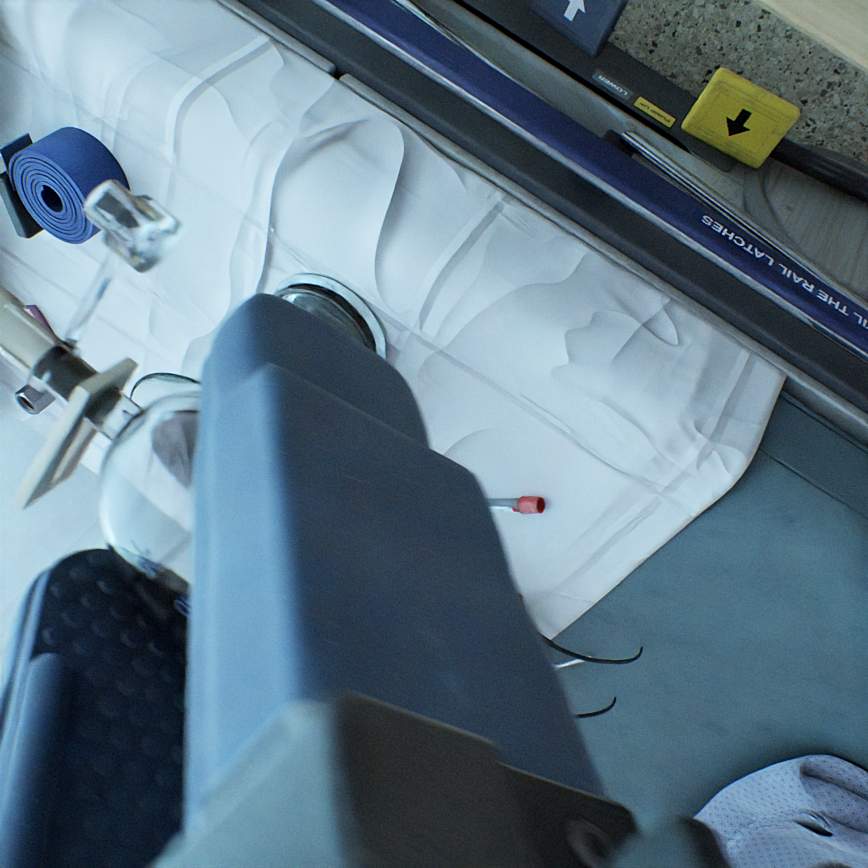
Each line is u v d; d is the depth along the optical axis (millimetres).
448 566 82
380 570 73
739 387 737
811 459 724
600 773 1096
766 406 736
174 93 721
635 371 706
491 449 806
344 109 766
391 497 85
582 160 729
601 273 758
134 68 722
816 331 740
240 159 722
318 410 88
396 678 63
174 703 122
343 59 793
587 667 962
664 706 941
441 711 64
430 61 736
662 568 804
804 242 917
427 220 721
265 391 86
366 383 111
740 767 947
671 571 801
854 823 825
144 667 122
